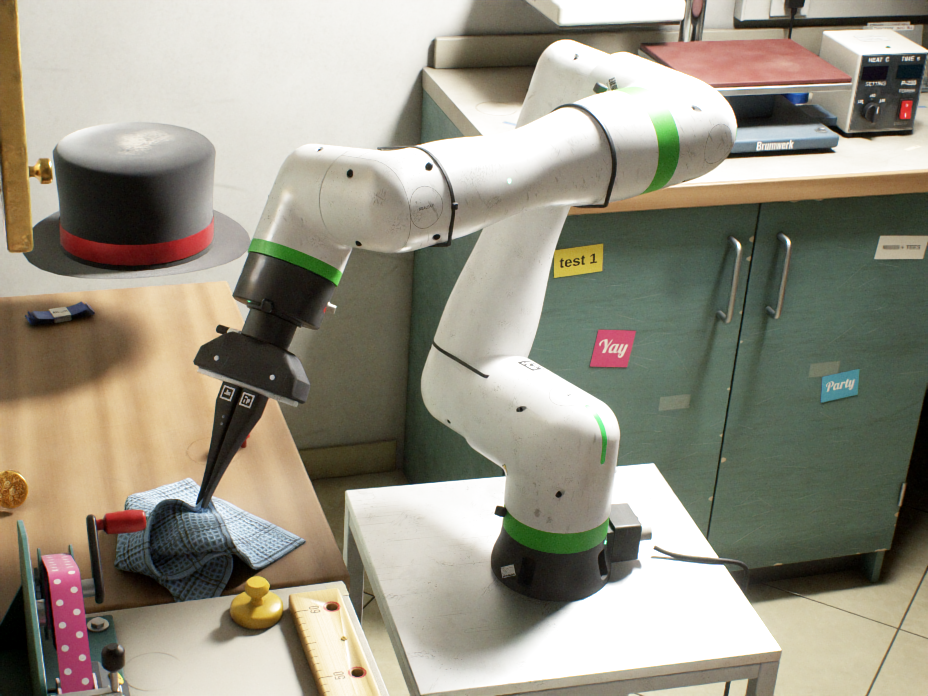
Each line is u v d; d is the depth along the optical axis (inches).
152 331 85.60
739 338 111.02
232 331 68.34
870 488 121.17
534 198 68.20
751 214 106.49
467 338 80.88
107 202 78.10
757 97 110.74
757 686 78.07
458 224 65.35
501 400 78.69
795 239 108.50
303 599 60.64
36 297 88.29
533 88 79.30
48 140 115.36
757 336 111.32
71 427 76.38
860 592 125.79
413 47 120.47
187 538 65.39
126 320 86.54
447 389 81.34
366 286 128.61
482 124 110.80
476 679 73.95
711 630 78.37
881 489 121.56
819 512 120.73
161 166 78.22
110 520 56.85
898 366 116.44
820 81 108.66
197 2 114.02
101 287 121.80
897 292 113.26
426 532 84.30
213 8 114.56
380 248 64.48
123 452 74.70
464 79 119.32
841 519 121.75
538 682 74.23
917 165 109.07
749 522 119.07
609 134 69.54
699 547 84.68
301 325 68.38
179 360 82.94
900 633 121.39
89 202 78.35
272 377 66.94
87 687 48.30
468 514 86.07
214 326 86.57
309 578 66.90
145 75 115.31
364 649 59.23
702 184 103.35
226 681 57.14
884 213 109.74
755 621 79.25
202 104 117.58
